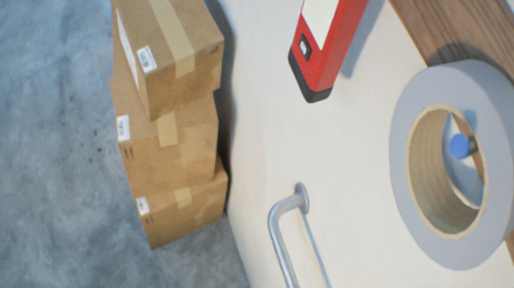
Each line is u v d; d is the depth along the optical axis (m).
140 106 0.872
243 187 1.093
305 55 0.384
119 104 0.864
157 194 1.082
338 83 0.491
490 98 0.183
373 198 0.466
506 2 0.209
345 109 0.489
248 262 1.252
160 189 1.063
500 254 0.266
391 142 0.278
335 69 0.380
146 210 1.055
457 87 0.205
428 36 0.288
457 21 0.251
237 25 0.835
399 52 0.360
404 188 0.272
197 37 0.792
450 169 0.320
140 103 0.875
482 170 0.256
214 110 0.901
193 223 1.286
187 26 0.801
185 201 1.110
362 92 0.442
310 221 0.679
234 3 0.822
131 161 0.897
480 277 0.295
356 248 0.533
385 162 0.426
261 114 0.811
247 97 0.878
